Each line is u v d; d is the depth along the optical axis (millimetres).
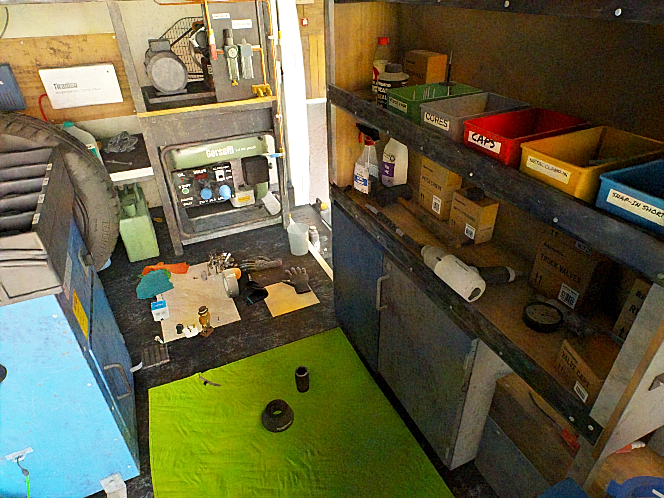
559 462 961
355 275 1533
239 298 1977
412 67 1223
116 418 1153
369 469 1291
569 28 846
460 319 990
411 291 1182
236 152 2242
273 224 2547
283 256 2259
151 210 2733
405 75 1167
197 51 2208
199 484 1266
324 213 3358
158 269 2121
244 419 1443
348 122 1450
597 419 709
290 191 2986
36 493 1144
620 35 766
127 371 1490
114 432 1152
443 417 1192
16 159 1174
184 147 2088
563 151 787
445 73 1224
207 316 1741
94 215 1417
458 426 1165
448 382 1120
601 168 652
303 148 2903
